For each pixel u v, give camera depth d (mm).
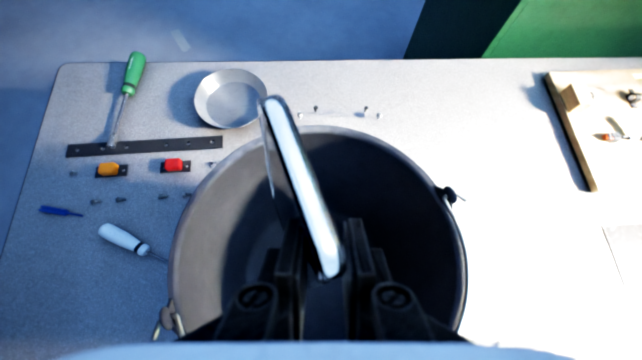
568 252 600
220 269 417
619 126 689
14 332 497
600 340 546
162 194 594
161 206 585
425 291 377
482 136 686
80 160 609
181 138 635
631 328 557
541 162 671
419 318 75
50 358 487
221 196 365
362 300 89
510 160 668
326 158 419
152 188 597
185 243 313
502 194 638
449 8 1002
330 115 682
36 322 504
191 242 326
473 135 685
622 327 556
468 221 612
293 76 714
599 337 548
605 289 579
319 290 540
